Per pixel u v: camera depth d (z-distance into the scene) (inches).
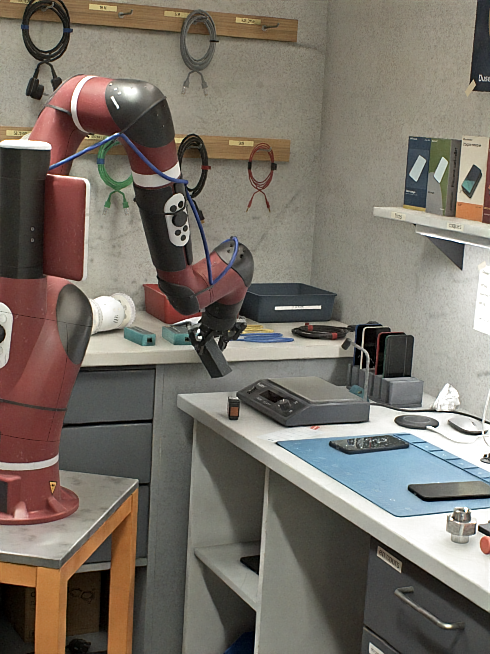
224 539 110.92
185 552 111.71
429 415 104.84
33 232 75.72
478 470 88.53
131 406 106.73
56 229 75.61
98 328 110.54
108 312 111.45
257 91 127.45
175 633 112.86
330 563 98.20
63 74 118.49
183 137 124.02
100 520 78.51
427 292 113.00
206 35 123.93
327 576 98.32
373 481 84.37
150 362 106.11
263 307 122.28
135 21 119.64
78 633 120.70
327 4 128.97
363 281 123.68
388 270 119.21
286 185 130.91
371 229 121.99
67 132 86.50
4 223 75.70
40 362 76.77
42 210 75.94
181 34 120.45
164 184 86.01
